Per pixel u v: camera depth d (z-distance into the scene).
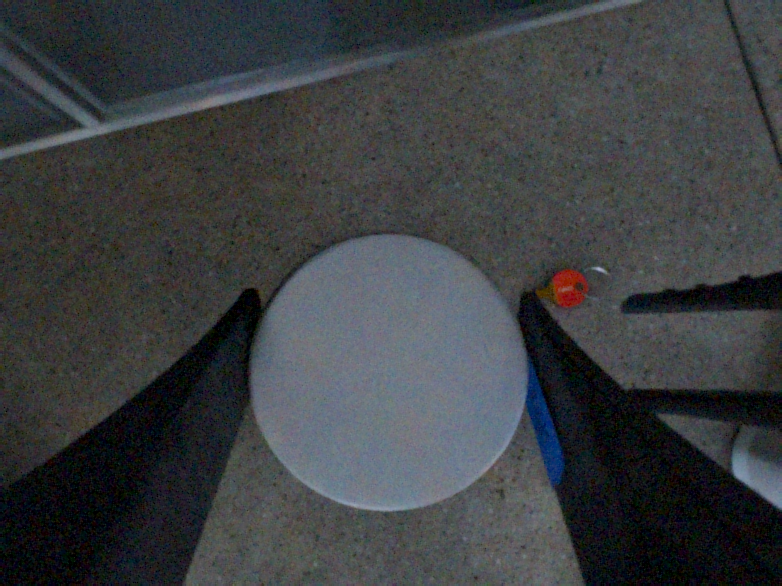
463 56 0.388
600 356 0.362
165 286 0.374
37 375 0.370
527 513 0.352
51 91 0.130
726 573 0.056
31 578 0.055
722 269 0.367
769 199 0.371
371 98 0.386
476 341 0.112
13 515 0.062
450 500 0.354
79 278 0.377
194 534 0.084
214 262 0.376
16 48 0.117
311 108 0.386
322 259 0.110
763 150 0.375
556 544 0.350
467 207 0.376
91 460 0.071
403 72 0.387
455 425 0.114
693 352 0.361
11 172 0.386
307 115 0.386
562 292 0.362
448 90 0.385
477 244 0.373
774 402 0.099
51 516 0.062
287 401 0.113
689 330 0.363
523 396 0.113
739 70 0.382
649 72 0.383
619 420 0.080
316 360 0.112
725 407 0.102
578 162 0.377
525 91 0.384
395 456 0.114
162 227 0.379
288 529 0.355
